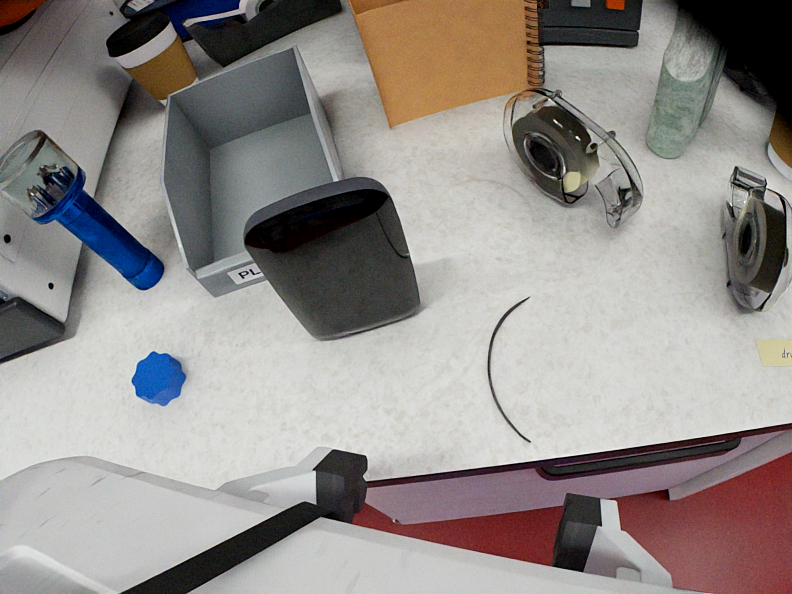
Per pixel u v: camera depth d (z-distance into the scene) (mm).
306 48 386
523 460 256
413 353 286
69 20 312
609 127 281
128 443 328
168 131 295
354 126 340
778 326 220
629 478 693
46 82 303
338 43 376
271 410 302
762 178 195
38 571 87
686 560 942
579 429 250
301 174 336
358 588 81
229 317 326
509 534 1085
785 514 869
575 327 262
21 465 356
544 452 253
